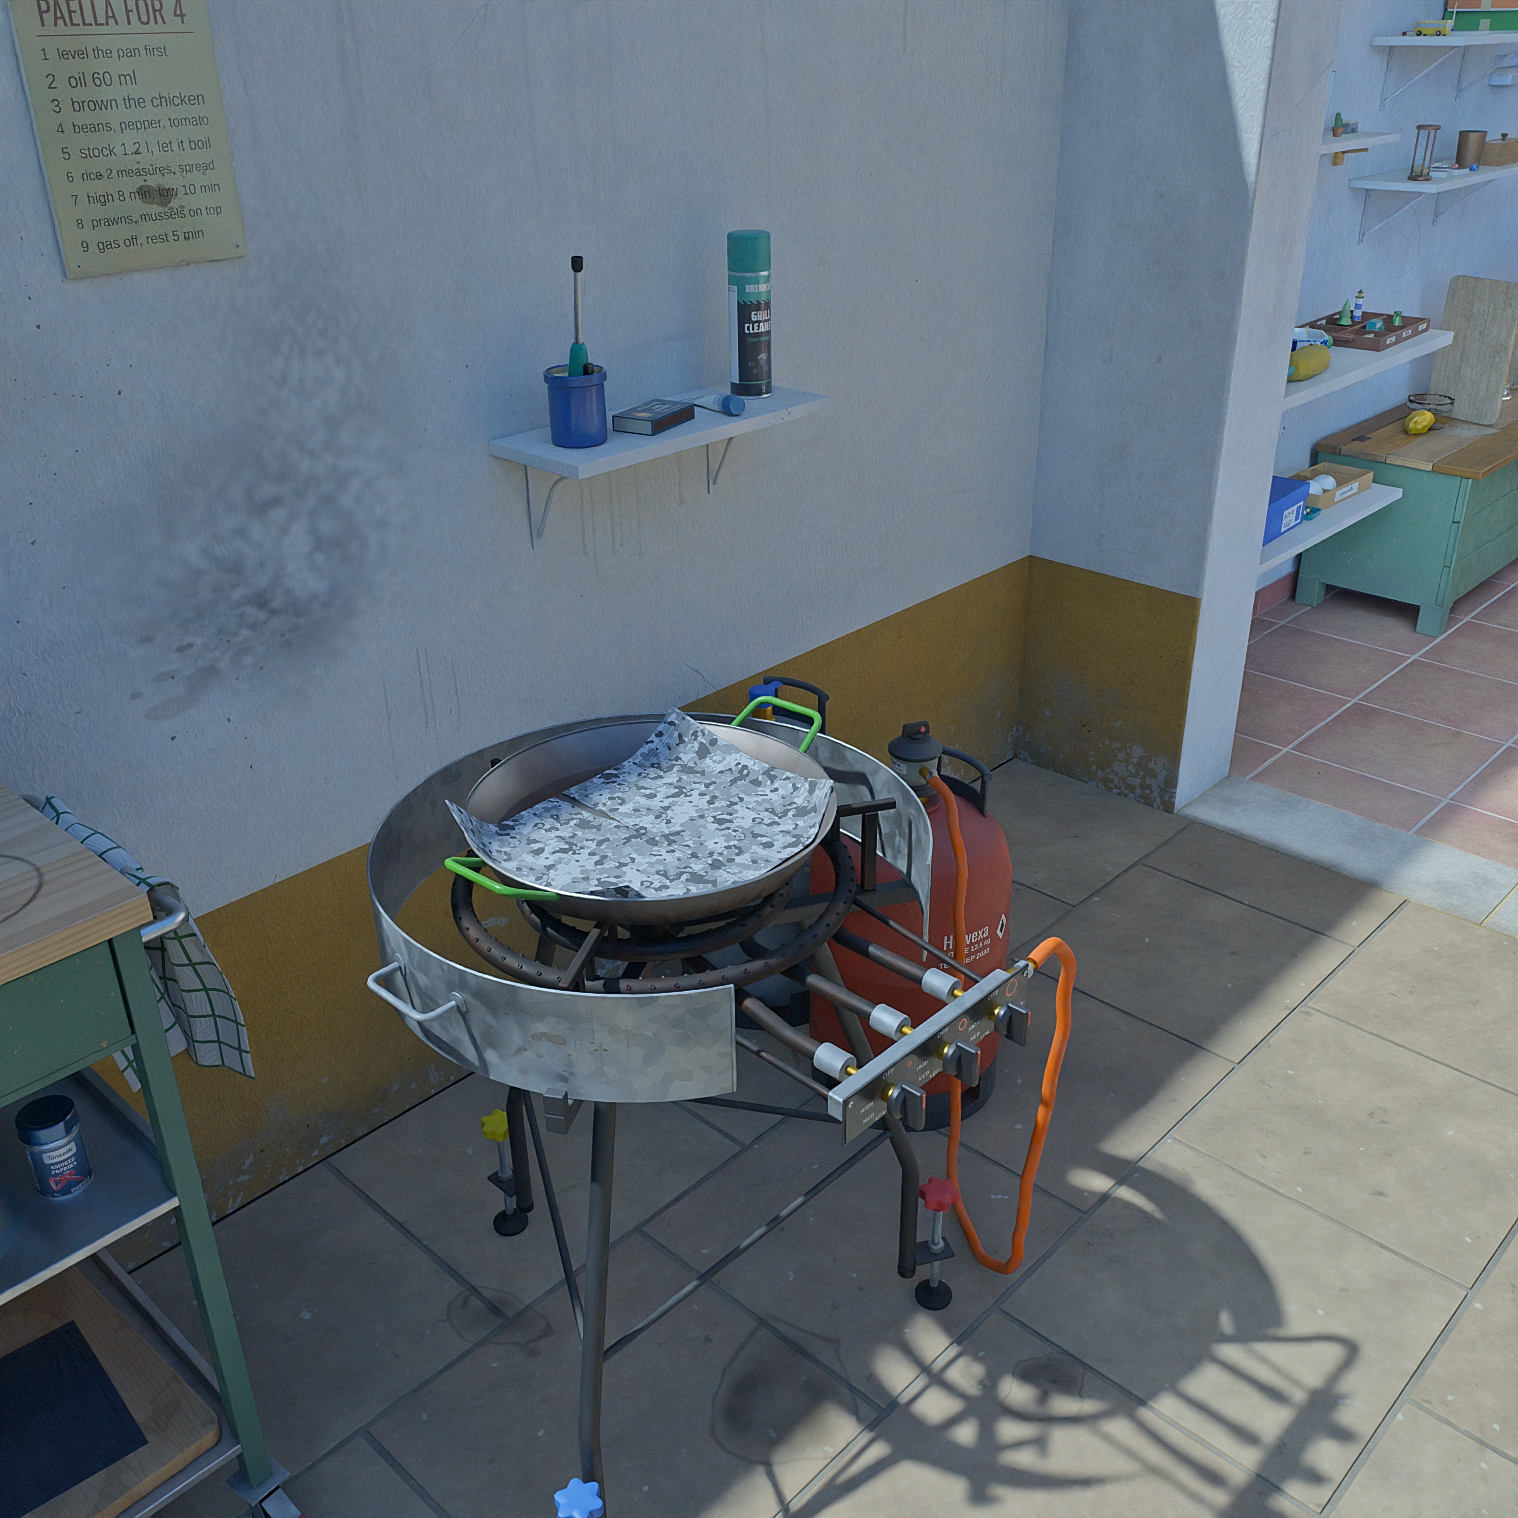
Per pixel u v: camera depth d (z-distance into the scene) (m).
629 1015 1.280
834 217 2.398
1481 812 3.102
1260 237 2.627
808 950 1.425
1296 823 3.073
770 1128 2.266
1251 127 2.526
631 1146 2.231
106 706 1.751
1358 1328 1.905
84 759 1.751
